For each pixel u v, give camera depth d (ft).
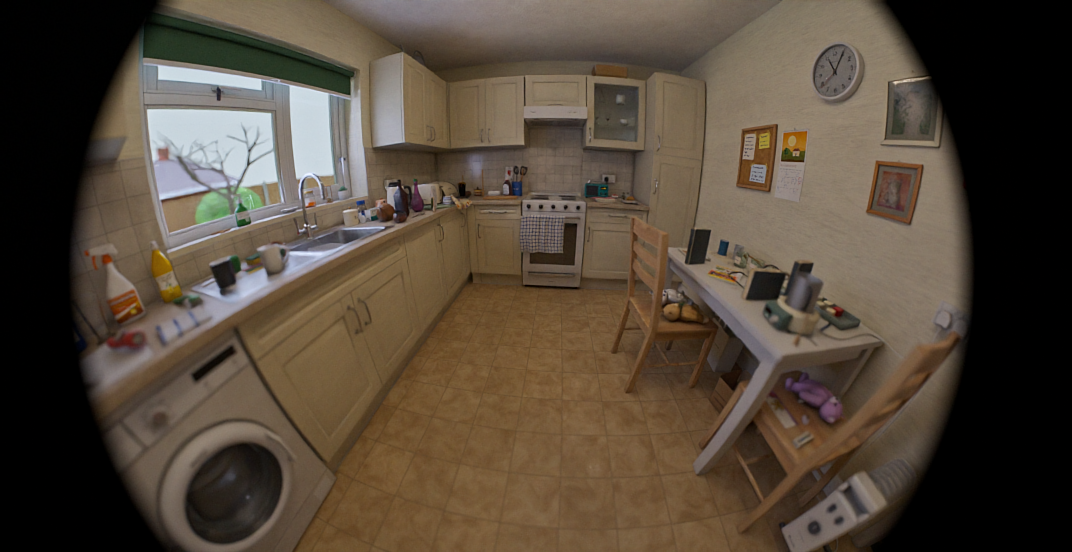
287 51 2.676
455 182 9.539
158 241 1.392
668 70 6.896
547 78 6.863
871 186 1.616
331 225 4.629
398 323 4.483
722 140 5.305
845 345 1.549
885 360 1.375
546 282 8.539
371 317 3.713
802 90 2.474
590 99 6.954
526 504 2.603
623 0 3.687
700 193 6.752
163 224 1.623
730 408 2.625
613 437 3.523
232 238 2.483
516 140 7.765
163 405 0.769
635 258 4.633
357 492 2.469
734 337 4.583
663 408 3.936
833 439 1.088
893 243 1.382
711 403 3.827
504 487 2.834
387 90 5.017
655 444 3.288
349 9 3.360
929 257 0.901
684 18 3.808
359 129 5.118
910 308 1.126
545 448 3.428
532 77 6.904
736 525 1.808
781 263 3.615
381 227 4.332
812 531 0.978
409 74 5.114
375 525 2.107
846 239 2.150
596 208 7.459
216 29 1.369
